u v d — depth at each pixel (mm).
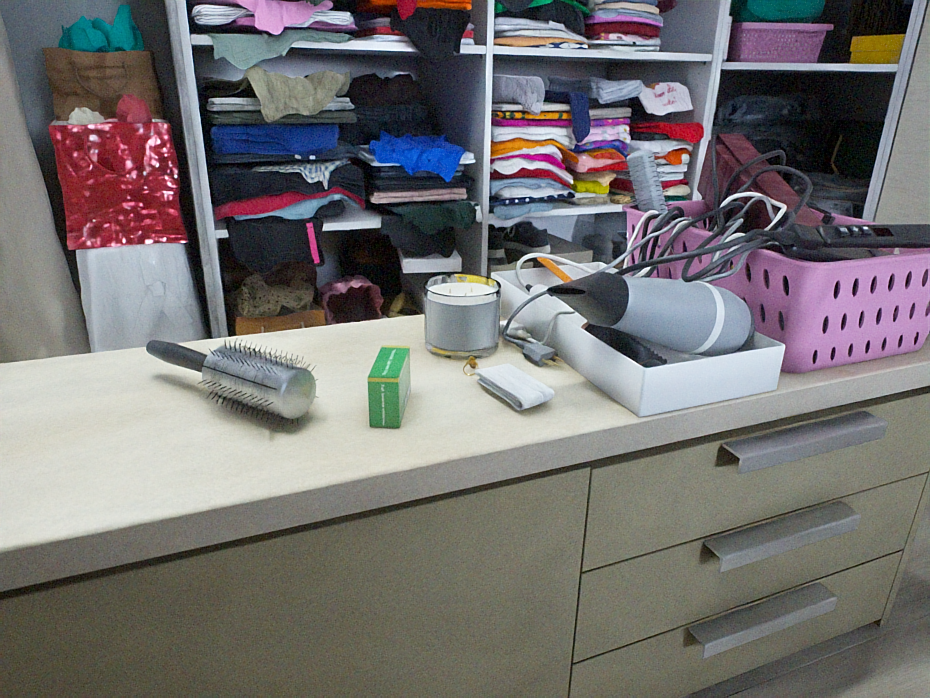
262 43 1476
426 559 688
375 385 682
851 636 1104
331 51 1765
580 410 746
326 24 1545
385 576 675
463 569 713
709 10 1931
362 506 628
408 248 1765
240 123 1547
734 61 2065
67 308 1746
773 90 2734
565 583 783
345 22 1530
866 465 937
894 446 947
